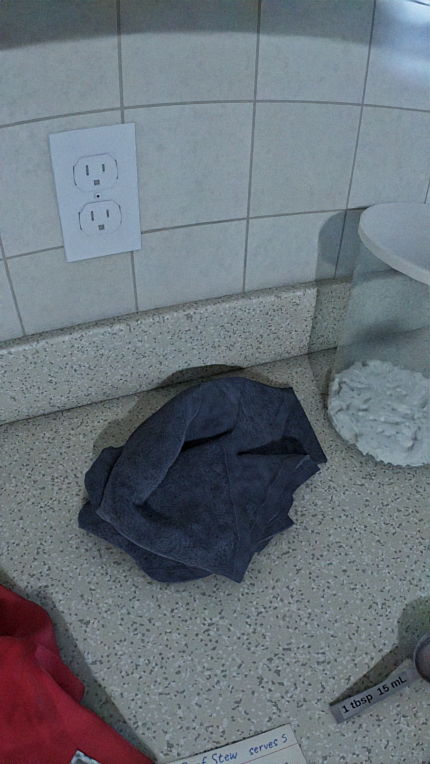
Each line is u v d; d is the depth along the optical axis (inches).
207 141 13.66
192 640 11.70
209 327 17.95
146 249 15.49
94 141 12.35
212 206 15.29
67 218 13.64
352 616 12.25
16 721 8.99
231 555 12.53
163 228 15.19
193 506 13.41
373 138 15.49
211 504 13.53
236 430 15.66
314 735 9.68
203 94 12.56
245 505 13.75
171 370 18.68
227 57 11.97
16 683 9.39
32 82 10.56
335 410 17.90
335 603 12.58
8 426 17.26
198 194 14.81
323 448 17.03
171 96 12.29
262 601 12.64
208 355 18.88
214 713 10.16
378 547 13.96
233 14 11.08
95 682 10.59
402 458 16.19
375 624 12.03
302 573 13.33
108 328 16.32
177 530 12.43
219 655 11.40
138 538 12.20
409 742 9.32
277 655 11.41
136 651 11.36
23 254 13.88
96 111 11.82
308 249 17.95
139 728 9.74
